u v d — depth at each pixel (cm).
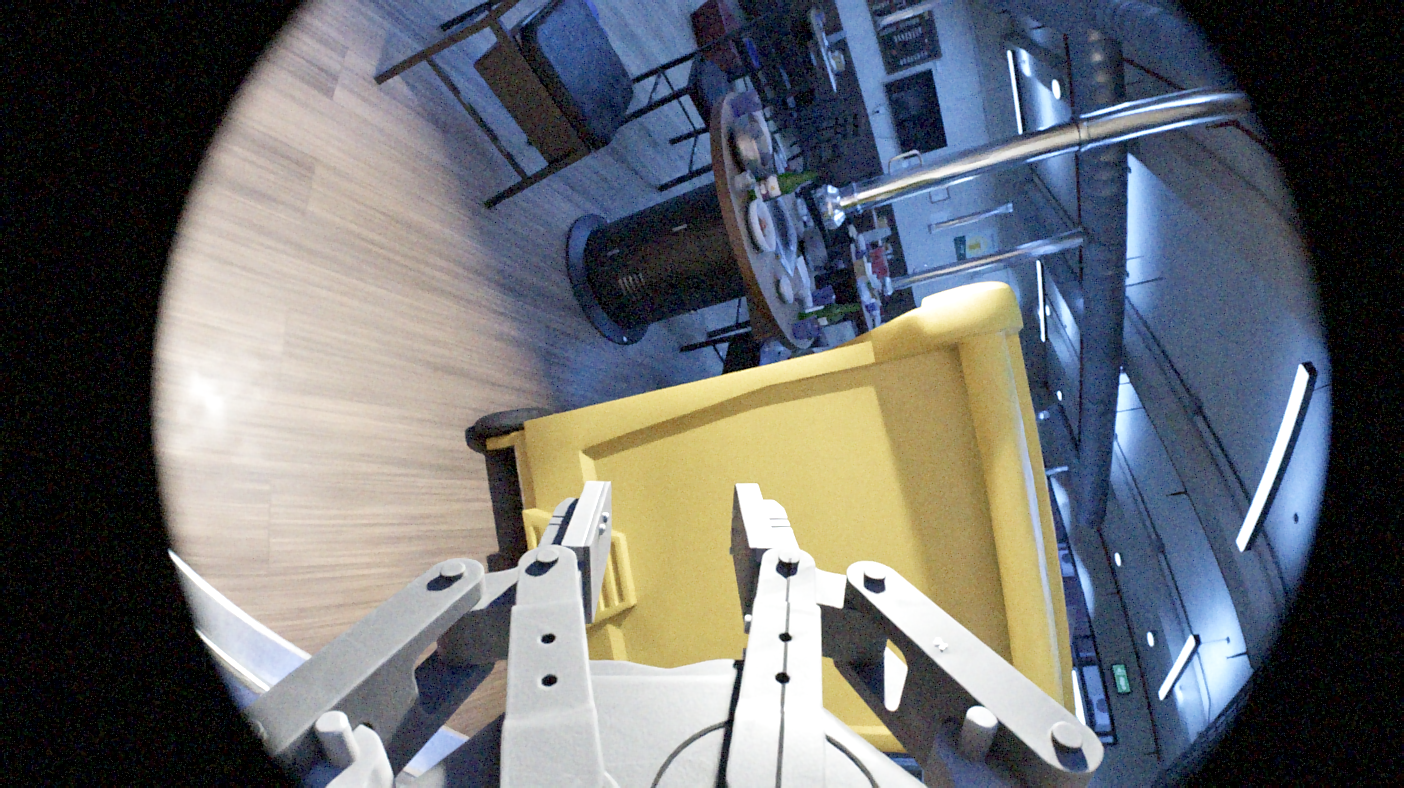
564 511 13.8
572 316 180.6
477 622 9.9
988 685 8.2
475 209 147.1
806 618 9.0
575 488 117.7
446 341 130.9
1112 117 134.3
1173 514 382.9
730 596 104.3
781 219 181.2
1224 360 265.9
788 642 8.3
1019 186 644.1
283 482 88.8
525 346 157.2
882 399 91.7
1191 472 304.5
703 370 270.3
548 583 10.1
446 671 9.9
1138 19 185.4
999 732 7.5
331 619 91.7
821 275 397.9
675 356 244.9
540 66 117.1
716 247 168.3
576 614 8.6
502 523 136.8
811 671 7.8
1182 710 344.3
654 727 7.2
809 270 213.5
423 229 129.2
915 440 89.5
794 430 98.4
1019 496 72.0
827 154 660.9
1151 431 407.9
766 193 150.2
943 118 605.8
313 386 97.6
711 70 231.1
